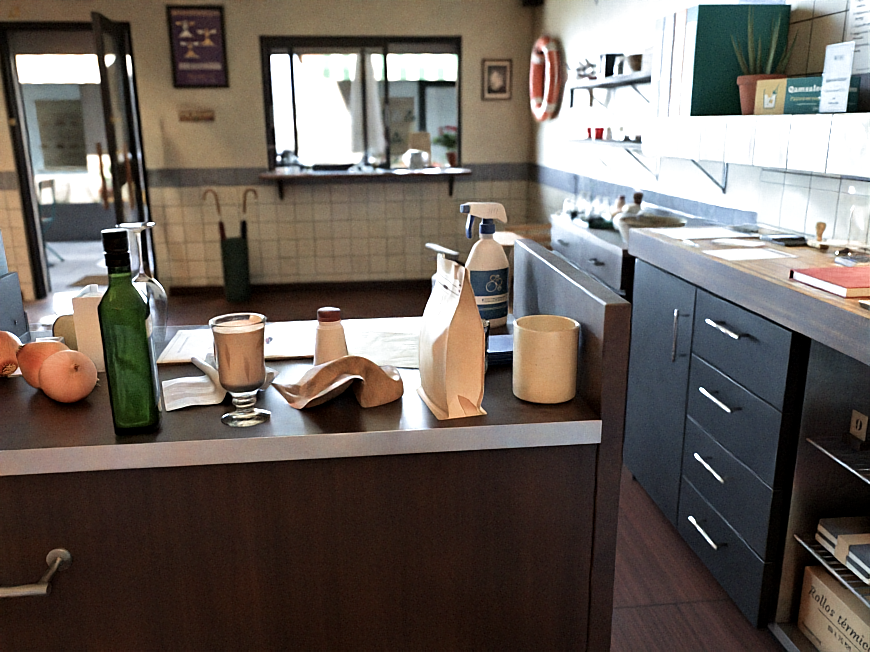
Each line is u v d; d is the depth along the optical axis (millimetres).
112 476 989
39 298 6073
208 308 5728
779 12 2176
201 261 6102
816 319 1586
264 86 5865
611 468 1059
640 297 2634
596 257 3151
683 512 2341
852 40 1925
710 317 2112
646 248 2508
